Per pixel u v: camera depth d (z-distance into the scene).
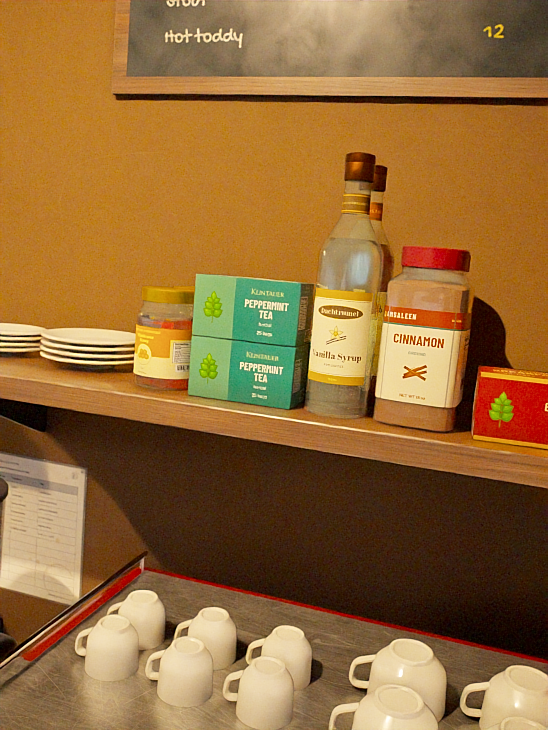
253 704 0.728
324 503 1.079
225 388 0.851
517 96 0.925
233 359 0.843
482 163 0.958
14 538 1.266
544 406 0.733
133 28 1.082
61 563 1.239
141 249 1.131
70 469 1.213
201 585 1.038
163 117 1.096
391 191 1.000
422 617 1.049
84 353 0.995
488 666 0.884
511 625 1.010
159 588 1.017
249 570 1.130
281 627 0.832
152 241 1.123
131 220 1.131
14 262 1.208
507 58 0.924
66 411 1.206
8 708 0.727
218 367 0.850
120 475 1.186
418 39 0.956
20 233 1.198
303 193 1.039
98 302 1.165
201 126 1.078
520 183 0.946
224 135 1.068
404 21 0.959
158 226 1.117
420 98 0.975
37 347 1.072
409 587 1.051
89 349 0.953
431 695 0.753
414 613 1.053
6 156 1.191
